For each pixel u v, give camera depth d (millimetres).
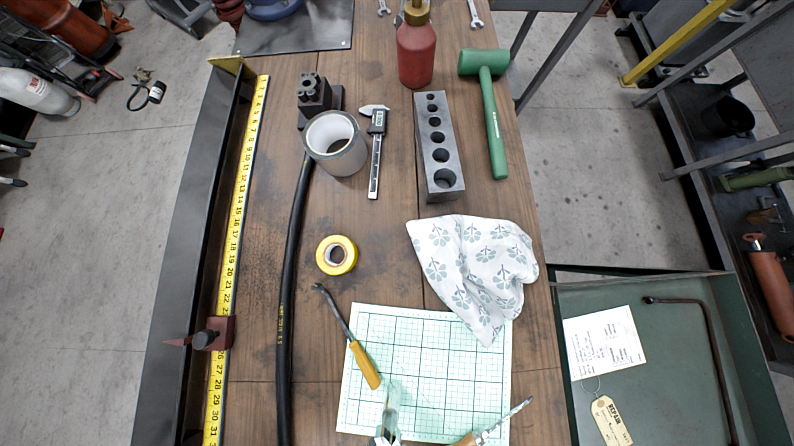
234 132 380
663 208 1285
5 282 1148
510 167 363
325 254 308
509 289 244
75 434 962
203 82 1522
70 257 1191
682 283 410
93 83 1455
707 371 369
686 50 1276
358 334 296
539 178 1329
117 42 1645
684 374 368
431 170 300
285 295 295
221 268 314
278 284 314
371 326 299
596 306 400
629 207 1285
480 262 278
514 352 293
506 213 343
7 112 1424
